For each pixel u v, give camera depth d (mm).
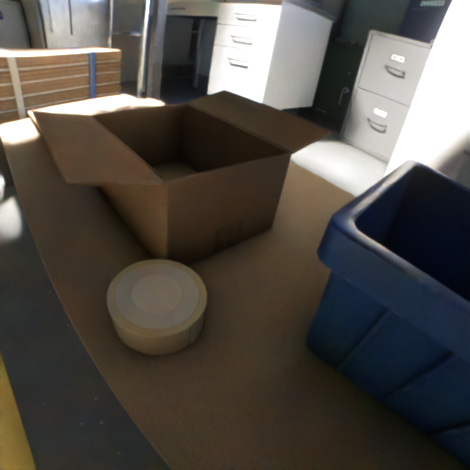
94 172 242
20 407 348
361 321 229
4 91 768
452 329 157
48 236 375
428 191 379
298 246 451
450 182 352
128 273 302
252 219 424
